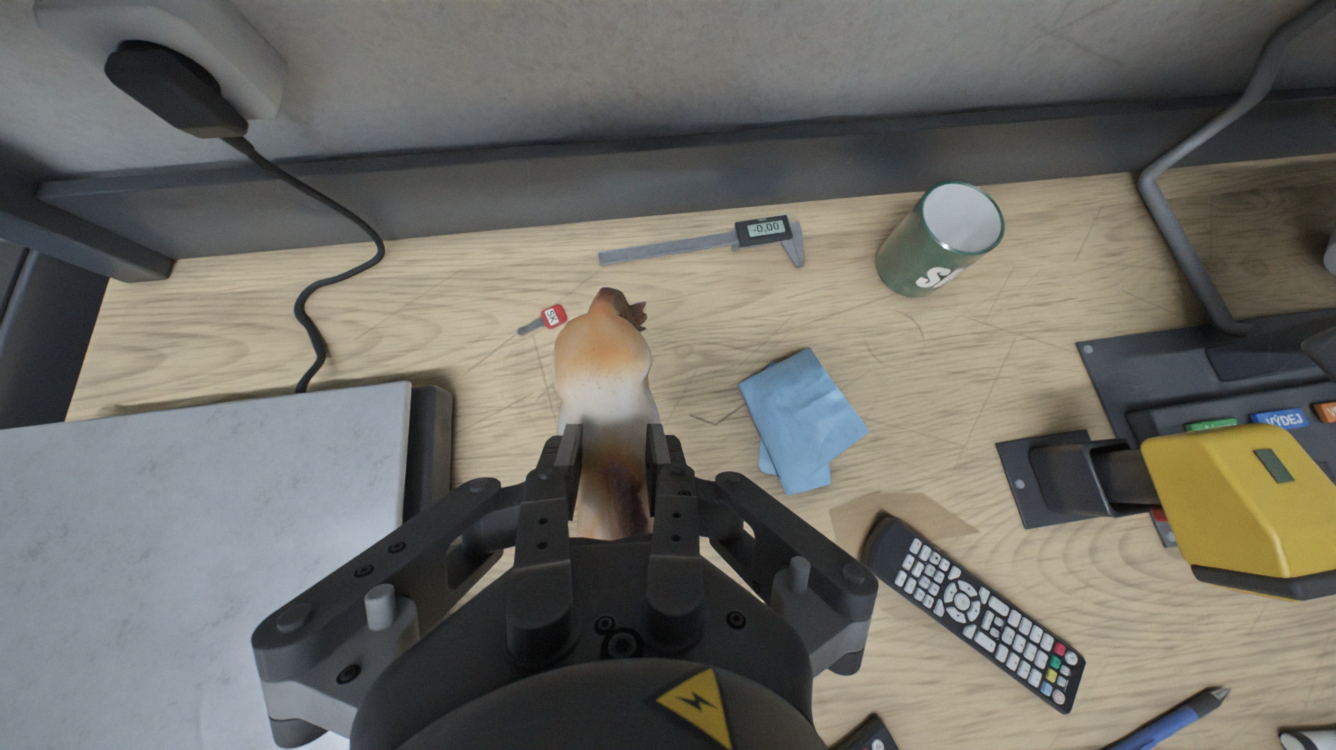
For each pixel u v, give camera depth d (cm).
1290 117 46.9
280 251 43.7
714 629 8.6
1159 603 37.6
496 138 38.3
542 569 8.7
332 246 44.2
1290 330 38.7
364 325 41.7
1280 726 35.1
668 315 43.7
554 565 8.9
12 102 29.6
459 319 42.4
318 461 30.7
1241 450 26.1
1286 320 46.9
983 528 38.8
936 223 44.2
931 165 45.8
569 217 45.3
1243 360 42.1
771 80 36.7
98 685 26.1
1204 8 36.2
